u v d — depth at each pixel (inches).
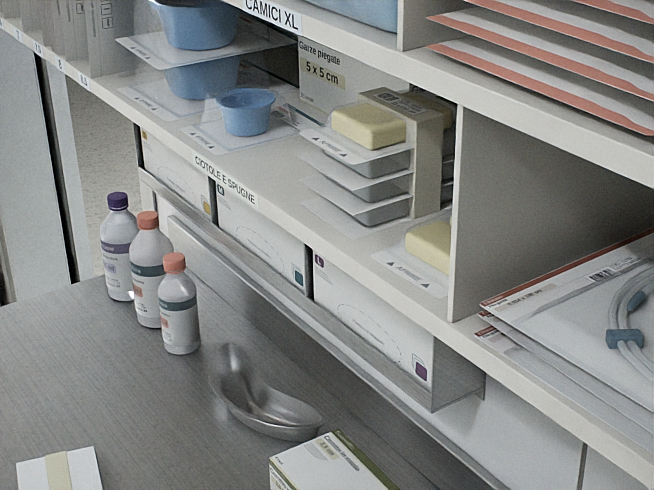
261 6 32.11
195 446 54.16
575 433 25.18
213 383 56.32
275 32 45.62
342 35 28.78
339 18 29.76
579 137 22.20
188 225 70.35
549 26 22.51
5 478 52.21
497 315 26.82
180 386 58.88
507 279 29.16
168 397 57.98
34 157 115.26
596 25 21.94
